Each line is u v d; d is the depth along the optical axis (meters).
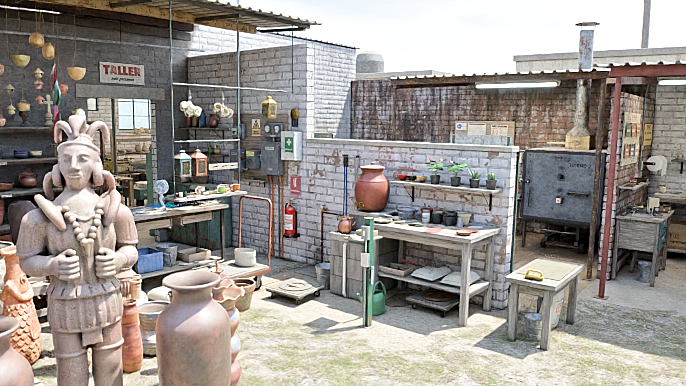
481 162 5.205
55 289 2.831
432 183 5.357
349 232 5.619
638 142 6.789
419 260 5.764
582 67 7.701
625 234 6.140
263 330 4.648
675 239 7.199
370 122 10.872
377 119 10.764
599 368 3.967
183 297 3.026
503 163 5.067
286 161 6.836
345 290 5.545
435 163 5.527
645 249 6.020
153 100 7.651
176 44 7.792
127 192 10.091
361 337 4.529
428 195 5.614
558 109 8.537
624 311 5.203
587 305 5.357
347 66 10.939
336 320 4.912
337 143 6.289
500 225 5.153
